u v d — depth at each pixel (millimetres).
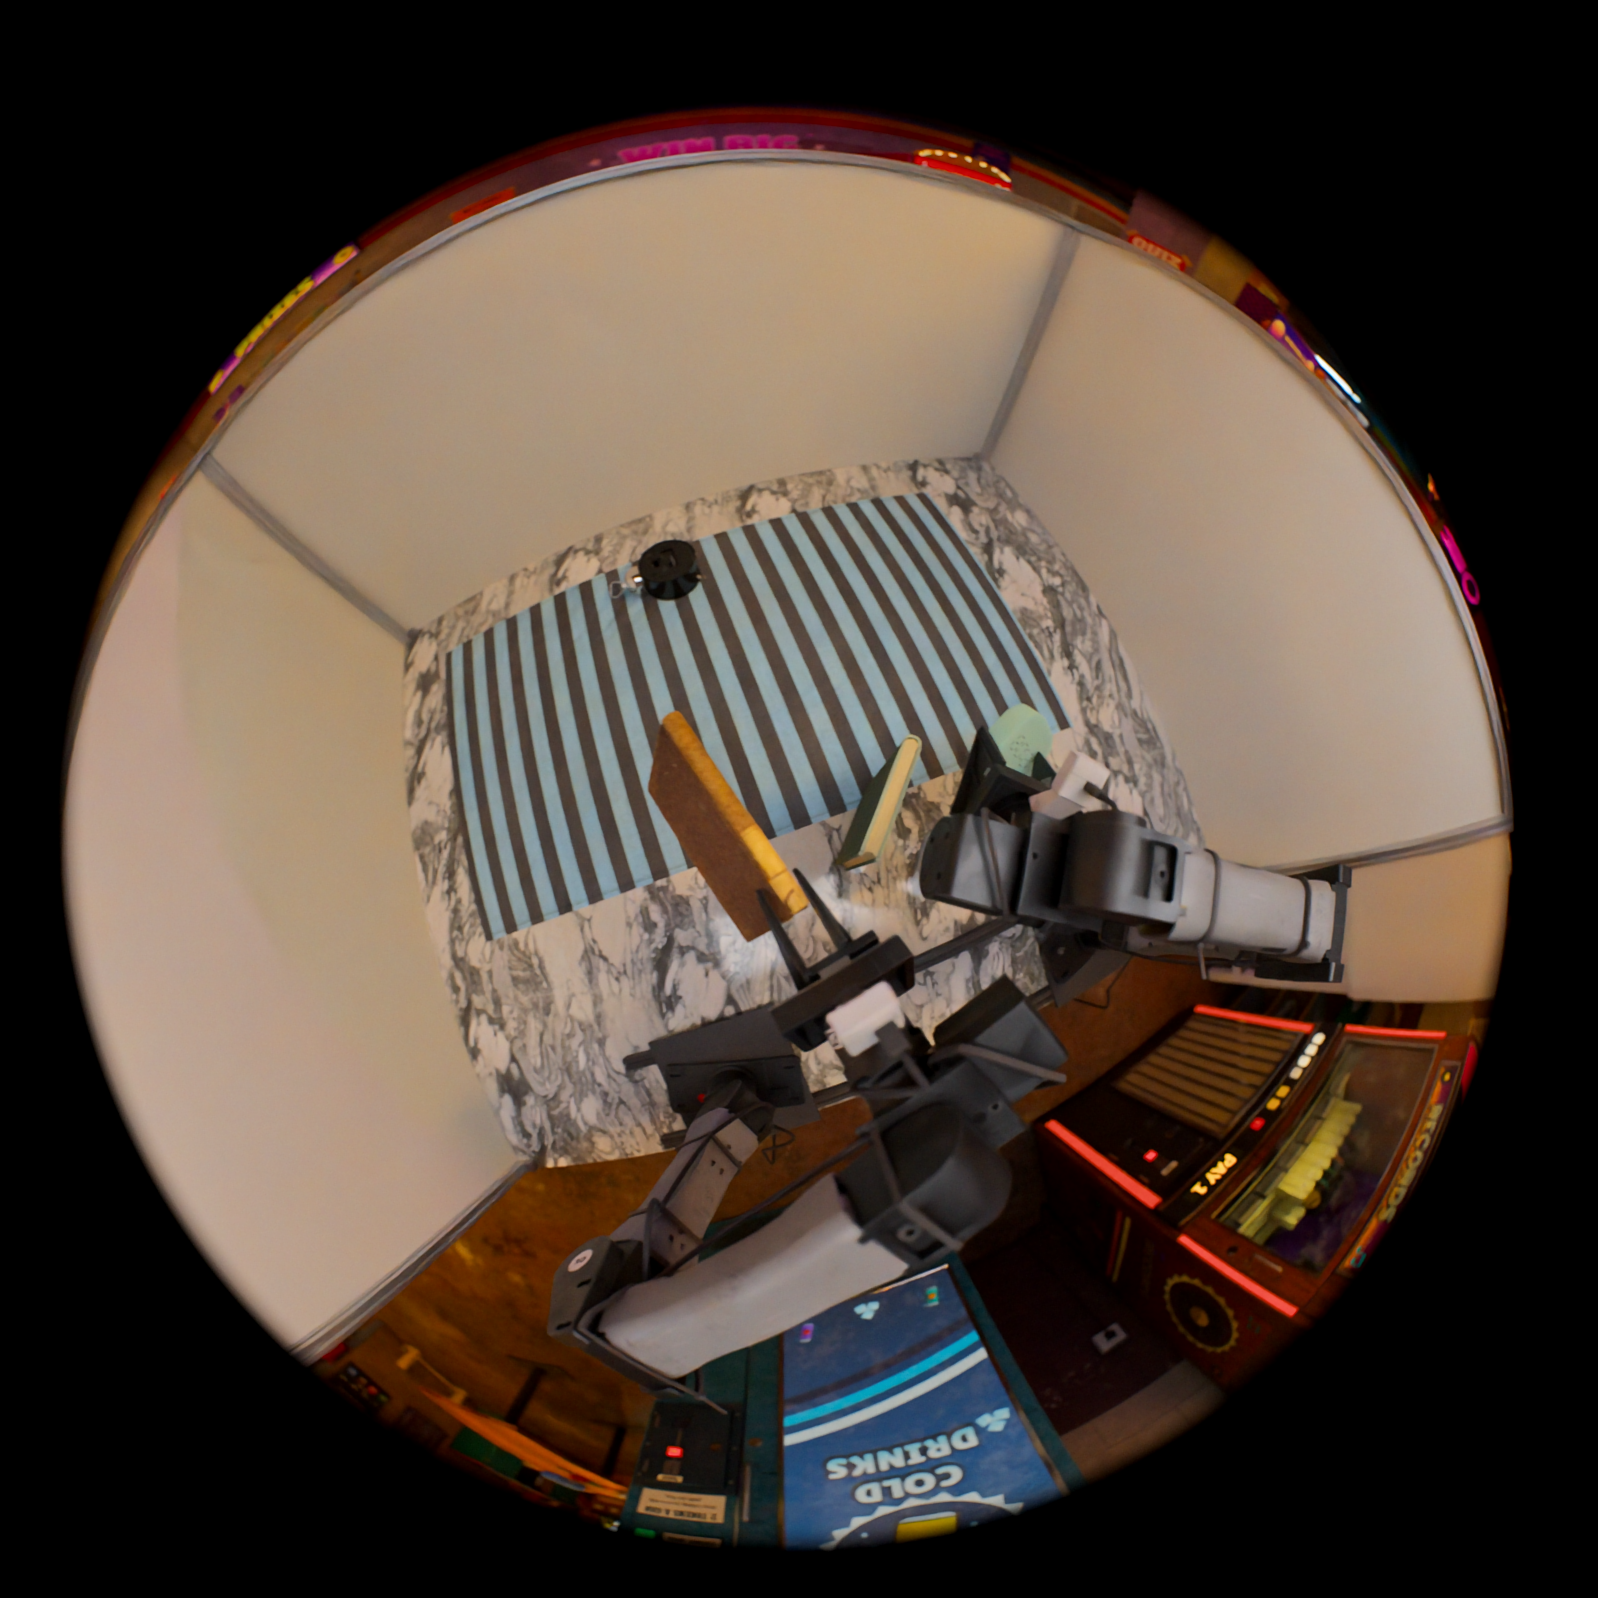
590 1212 1183
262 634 286
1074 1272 824
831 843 632
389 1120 338
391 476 359
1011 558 725
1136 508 500
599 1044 580
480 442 409
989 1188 149
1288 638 328
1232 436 231
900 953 281
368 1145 280
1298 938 157
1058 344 384
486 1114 532
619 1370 102
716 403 529
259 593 262
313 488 263
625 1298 145
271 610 297
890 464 765
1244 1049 822
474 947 599
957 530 733
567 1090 565
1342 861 301
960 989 599
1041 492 695
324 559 392
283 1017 247
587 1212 1182
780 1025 271
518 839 627
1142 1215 565
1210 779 589
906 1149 179
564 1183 1203
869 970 279
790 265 279
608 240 166
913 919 615
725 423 578
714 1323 124
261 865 279
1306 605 270
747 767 647
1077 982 573
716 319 361
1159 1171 657
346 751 488
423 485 416
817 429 643
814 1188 181
